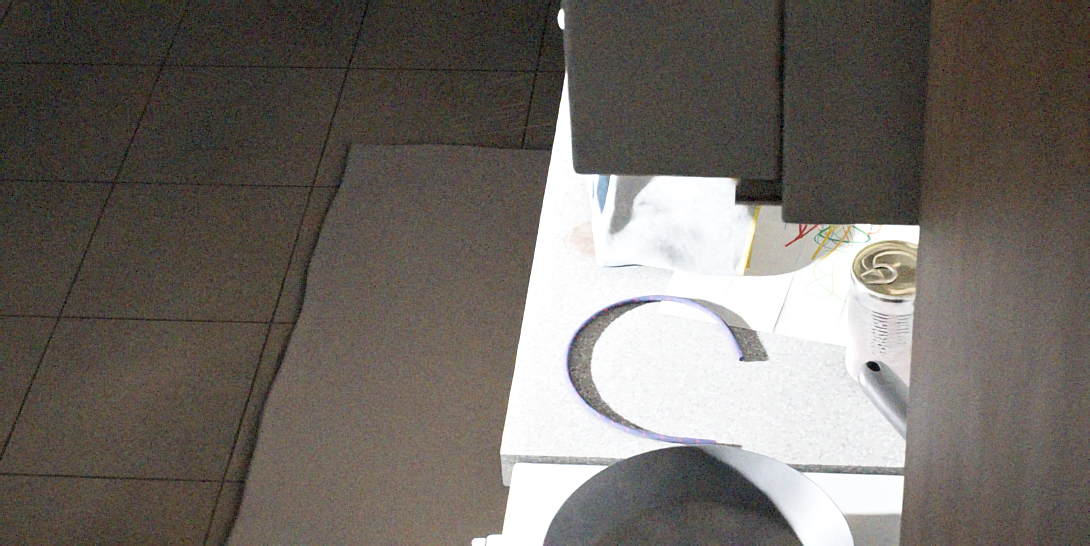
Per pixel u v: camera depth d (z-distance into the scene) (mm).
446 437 3126
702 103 864
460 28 3923
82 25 3982
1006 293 474
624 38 848
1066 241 363
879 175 879
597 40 849
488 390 3197
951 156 681
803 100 859
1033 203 420
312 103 3768
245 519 3014
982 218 548
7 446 3158
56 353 3307
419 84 3798
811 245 2021
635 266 2010
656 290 1984
